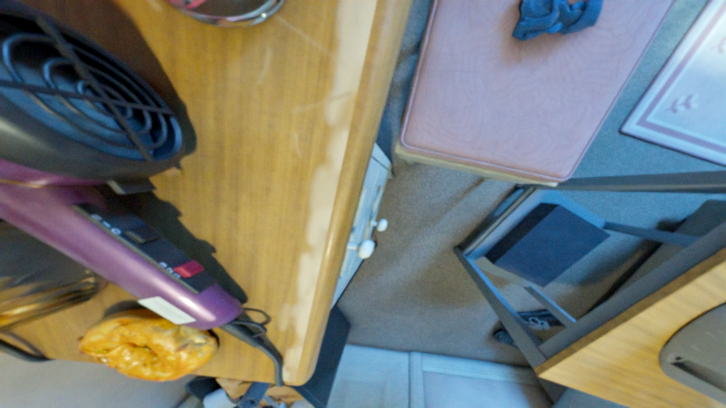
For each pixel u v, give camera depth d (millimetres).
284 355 214
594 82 353
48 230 107
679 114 759
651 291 279
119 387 544
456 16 311
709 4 633
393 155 797
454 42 324
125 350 179
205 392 670
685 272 265
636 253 1020
